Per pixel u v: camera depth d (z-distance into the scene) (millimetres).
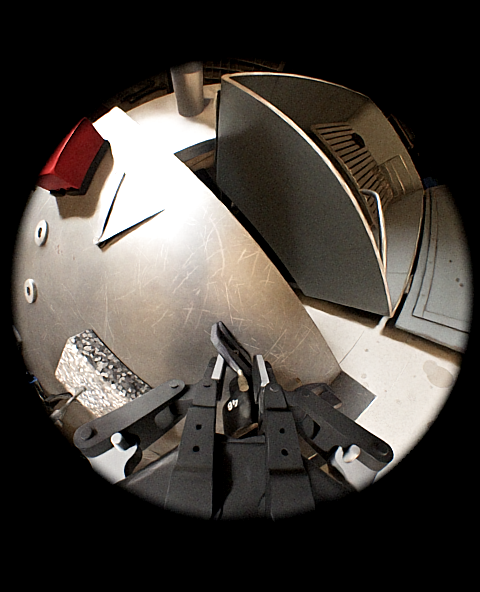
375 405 129
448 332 69
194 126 234
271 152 151
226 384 158
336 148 294
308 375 187
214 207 130
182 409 54
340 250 200
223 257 139
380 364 177
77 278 102
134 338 128
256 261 147
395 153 238
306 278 381
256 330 156
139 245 119
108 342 120
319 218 191
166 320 134
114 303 119
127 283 120
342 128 290
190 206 125
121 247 114
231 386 149
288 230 288
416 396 81
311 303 534
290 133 105
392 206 375
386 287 155
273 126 109
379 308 189
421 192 230
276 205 253
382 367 169
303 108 176
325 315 422
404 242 230
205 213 129
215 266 139
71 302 102
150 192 112
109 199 95
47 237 77
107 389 89
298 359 176
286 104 152
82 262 102
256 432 107
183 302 136
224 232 136
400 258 220
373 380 166
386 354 179
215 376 74
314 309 491
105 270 112
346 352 265
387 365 163
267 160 170
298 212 220
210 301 142
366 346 232
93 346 101
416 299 146
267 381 72
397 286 193
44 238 73
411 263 184
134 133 89
